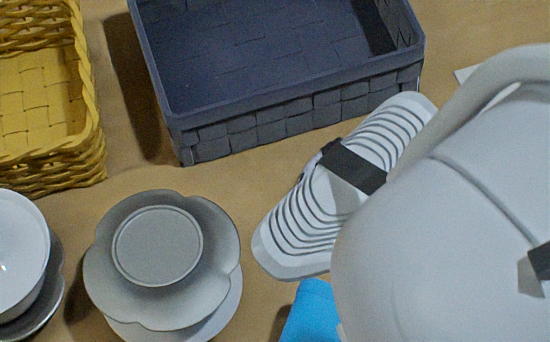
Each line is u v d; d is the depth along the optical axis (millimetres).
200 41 863
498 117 230
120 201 717
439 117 267
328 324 670
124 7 889
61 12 832
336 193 396
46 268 734
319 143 809
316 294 680
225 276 684
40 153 740
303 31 862
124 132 825
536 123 221
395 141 400
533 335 204
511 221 211
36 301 743
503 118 228
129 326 700
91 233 781
